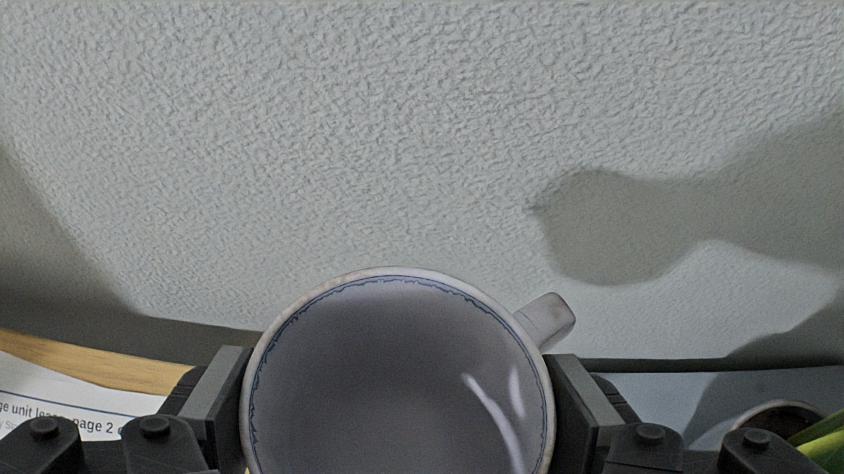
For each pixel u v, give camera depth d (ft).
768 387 1.413
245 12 0.599
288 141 0.790
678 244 0.974
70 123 0.766
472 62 0.653
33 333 1.768
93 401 1.150
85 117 0.754
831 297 1.162
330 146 0.796
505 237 0.980
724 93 0.657
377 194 0.890
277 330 0.396
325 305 0.430
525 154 0.789
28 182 0.910
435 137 0.770
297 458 0.479
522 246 1.003
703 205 0.867
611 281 1.105
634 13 0.573
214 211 0.958
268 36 0.629
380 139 0.779
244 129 0.771
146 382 1.196
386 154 0.805
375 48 0.642
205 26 0.615
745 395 1.401
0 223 1.058
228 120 0.756
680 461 0.272
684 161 0.778
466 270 1.089
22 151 0.828
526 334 0.408
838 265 1.025
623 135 0.742
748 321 1.279
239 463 0.361
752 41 0.581
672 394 1.399
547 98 0.694
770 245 0.965
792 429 1.025
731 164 0.774
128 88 0.703
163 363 1.223
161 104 0.730
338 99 0.715
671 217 0.902
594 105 0.698
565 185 0.845
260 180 0.873
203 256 1.106
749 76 0.628
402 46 0.637
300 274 1.144
